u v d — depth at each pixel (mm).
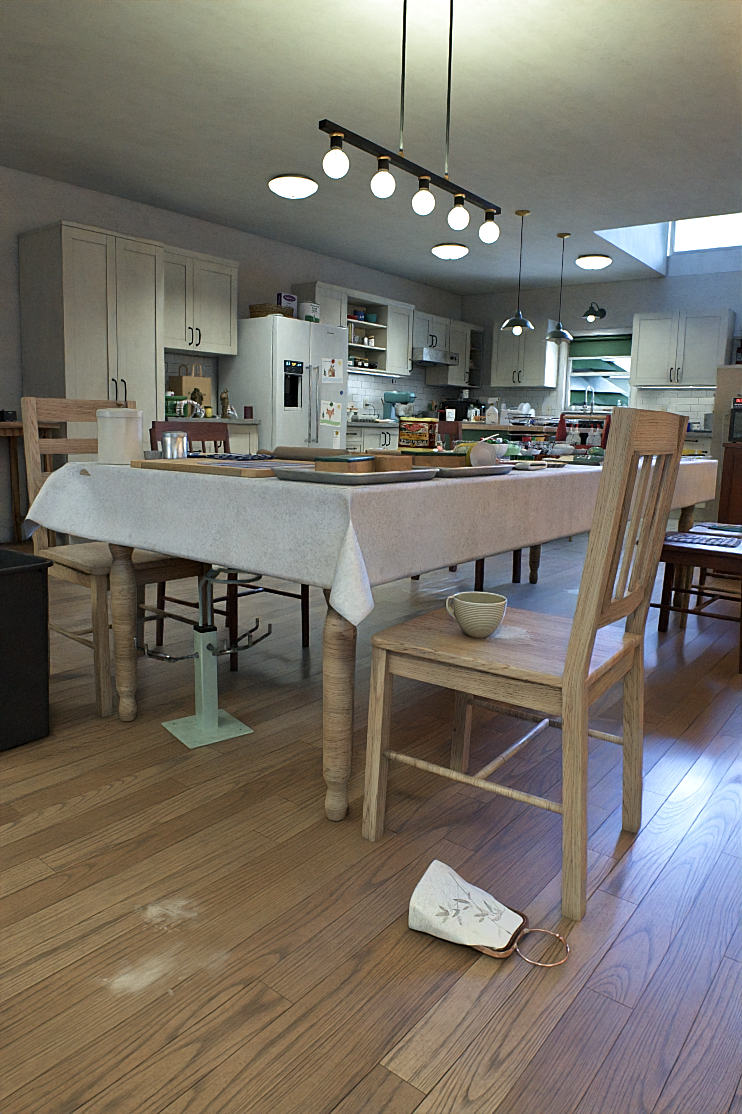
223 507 1601
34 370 4968
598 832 1592
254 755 1937
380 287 8083
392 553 1502
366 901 1343
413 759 1480
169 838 1531
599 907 1333
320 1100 922
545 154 4435
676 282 7739
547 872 1442
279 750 1972
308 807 1678
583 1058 994
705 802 1725
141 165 4788
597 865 1467
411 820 1632
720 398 4772
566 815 1282
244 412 6050
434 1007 1088
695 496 3333
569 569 4659
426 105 3797
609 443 1160
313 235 6578
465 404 8973
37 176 4975
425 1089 942
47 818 1588
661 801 1730
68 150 4505
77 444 2457
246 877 1406
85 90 3653
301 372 6171
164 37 3127
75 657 2692
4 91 3646
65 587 3812
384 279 8120
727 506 4390
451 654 1378
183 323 5719
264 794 1732
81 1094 914
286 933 1249
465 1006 1091
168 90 3662
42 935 1215
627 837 1572
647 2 2744
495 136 4184
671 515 7564
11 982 1104
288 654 2803
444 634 1504
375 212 5811
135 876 1395
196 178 5050
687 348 7448
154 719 2152
